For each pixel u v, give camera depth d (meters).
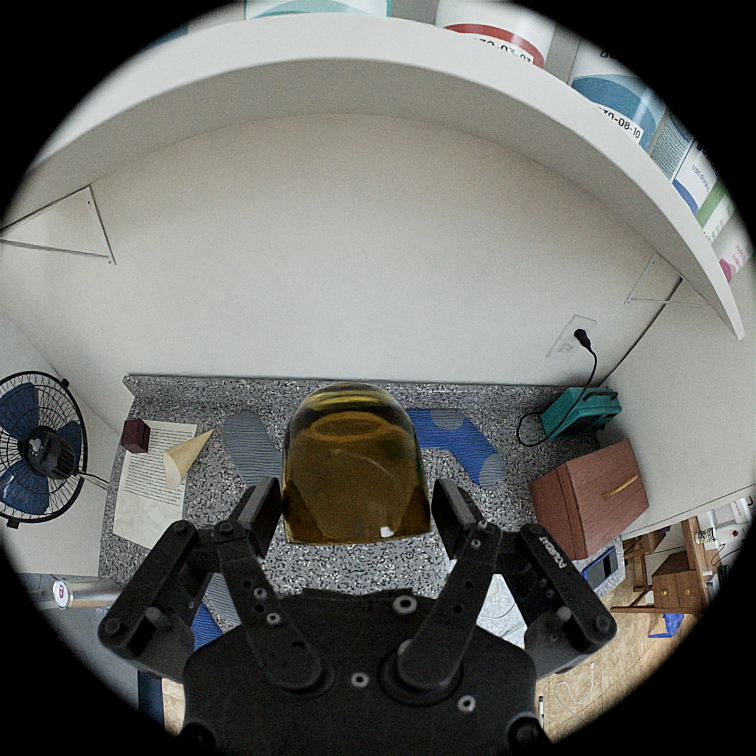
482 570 0.055
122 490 0.348
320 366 0.488
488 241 0.291
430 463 0.498
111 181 0.134
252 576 0.050
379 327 0.417
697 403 0.227
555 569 0.051
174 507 0.368
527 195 0.226
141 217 0.199
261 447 0.467
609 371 0.543
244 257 0.295
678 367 0.287
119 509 0.320
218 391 0.485
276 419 0.519
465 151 0.193
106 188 0.137
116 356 0.404
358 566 0.369
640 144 0.050
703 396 0.211
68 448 0.296
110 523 0.292
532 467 0.505
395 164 0.213
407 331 0.426
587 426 0.511
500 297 0.367
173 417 0.481
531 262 0.310
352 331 0.421
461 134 0.175
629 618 0.609
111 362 0.417
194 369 0.470
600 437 0.562
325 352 0.458
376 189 0.239
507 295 0.363
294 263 0.314
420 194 0.244
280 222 0.263
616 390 0.511
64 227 0.139
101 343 0.362
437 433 0.526
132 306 0.314
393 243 0.299
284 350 0.447
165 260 0.267
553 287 0.342
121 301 0.298
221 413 0.508
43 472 0.212
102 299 0.279
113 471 0.365
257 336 0.415
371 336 0.432
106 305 0.293
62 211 0.119
